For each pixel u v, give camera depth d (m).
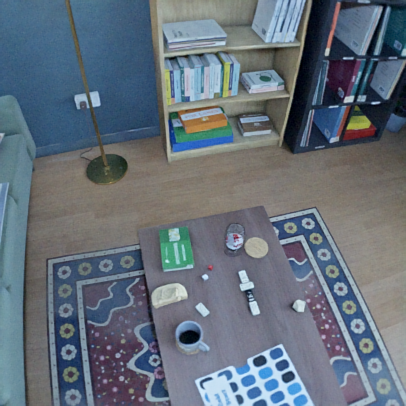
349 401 1.284
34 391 1.324
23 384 1.207
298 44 1.731
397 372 1.347
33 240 1.852
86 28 1.703
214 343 1.090
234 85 1.928
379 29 1.633
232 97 1.968
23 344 1.465
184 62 1.814
